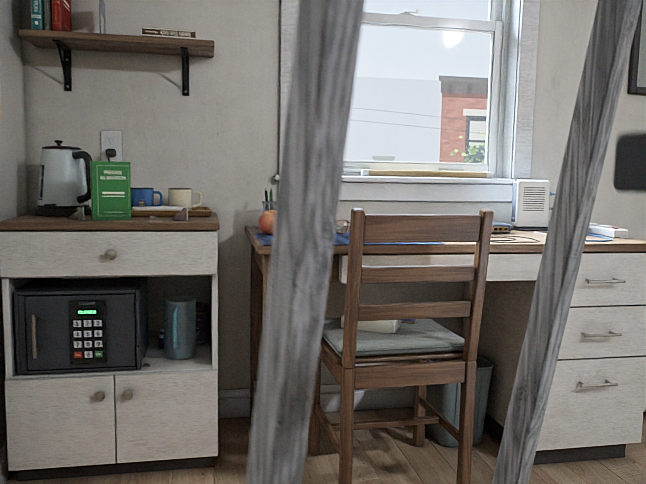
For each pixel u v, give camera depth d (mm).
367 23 2371
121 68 2127
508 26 2466
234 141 2232
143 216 1949
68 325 1783
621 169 284
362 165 2424
